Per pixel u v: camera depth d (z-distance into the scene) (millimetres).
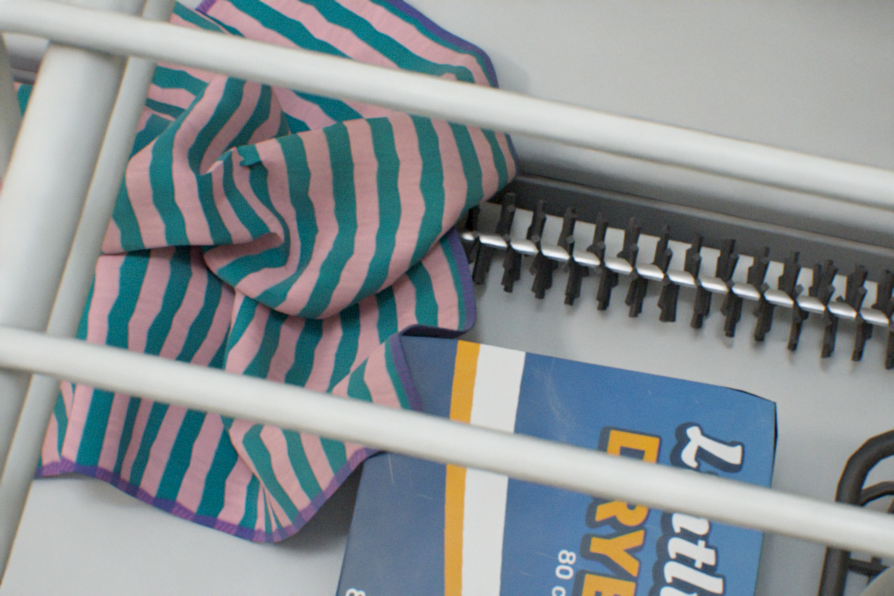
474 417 584
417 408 583
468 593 568
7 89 182
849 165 163
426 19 689
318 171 629
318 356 646
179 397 158
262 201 633
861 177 163
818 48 687
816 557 634
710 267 663
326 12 690
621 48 687
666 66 685
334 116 681
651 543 572
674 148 164
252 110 643
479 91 165
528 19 691
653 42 688
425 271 640
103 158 209
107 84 171
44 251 165
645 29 690
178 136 618
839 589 560
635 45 688
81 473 607
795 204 673
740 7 692
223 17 690
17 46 692
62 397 633
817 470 642
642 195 688
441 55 682
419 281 641
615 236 668
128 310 615
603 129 164
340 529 637
